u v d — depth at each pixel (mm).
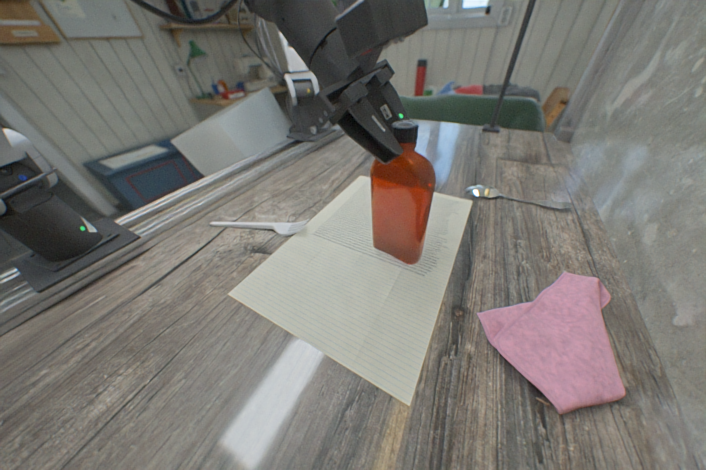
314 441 211
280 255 395
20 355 280
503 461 197
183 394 243
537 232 417
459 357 262
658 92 393
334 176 613
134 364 268
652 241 311
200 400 238
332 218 470
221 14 231
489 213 466
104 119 1841
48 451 212
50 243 329
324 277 355
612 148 479
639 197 360
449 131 859
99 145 1859
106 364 269
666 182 319
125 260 393
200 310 319
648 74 437
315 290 337
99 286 357
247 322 303
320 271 364
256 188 577
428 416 222
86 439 218
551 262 363
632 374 243
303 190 562
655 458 196
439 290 330
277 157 649
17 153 292
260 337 287
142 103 2005
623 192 401
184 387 248
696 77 324
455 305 311
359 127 250
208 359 269
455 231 427
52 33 1485
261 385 247
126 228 410
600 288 311
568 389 220
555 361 241
